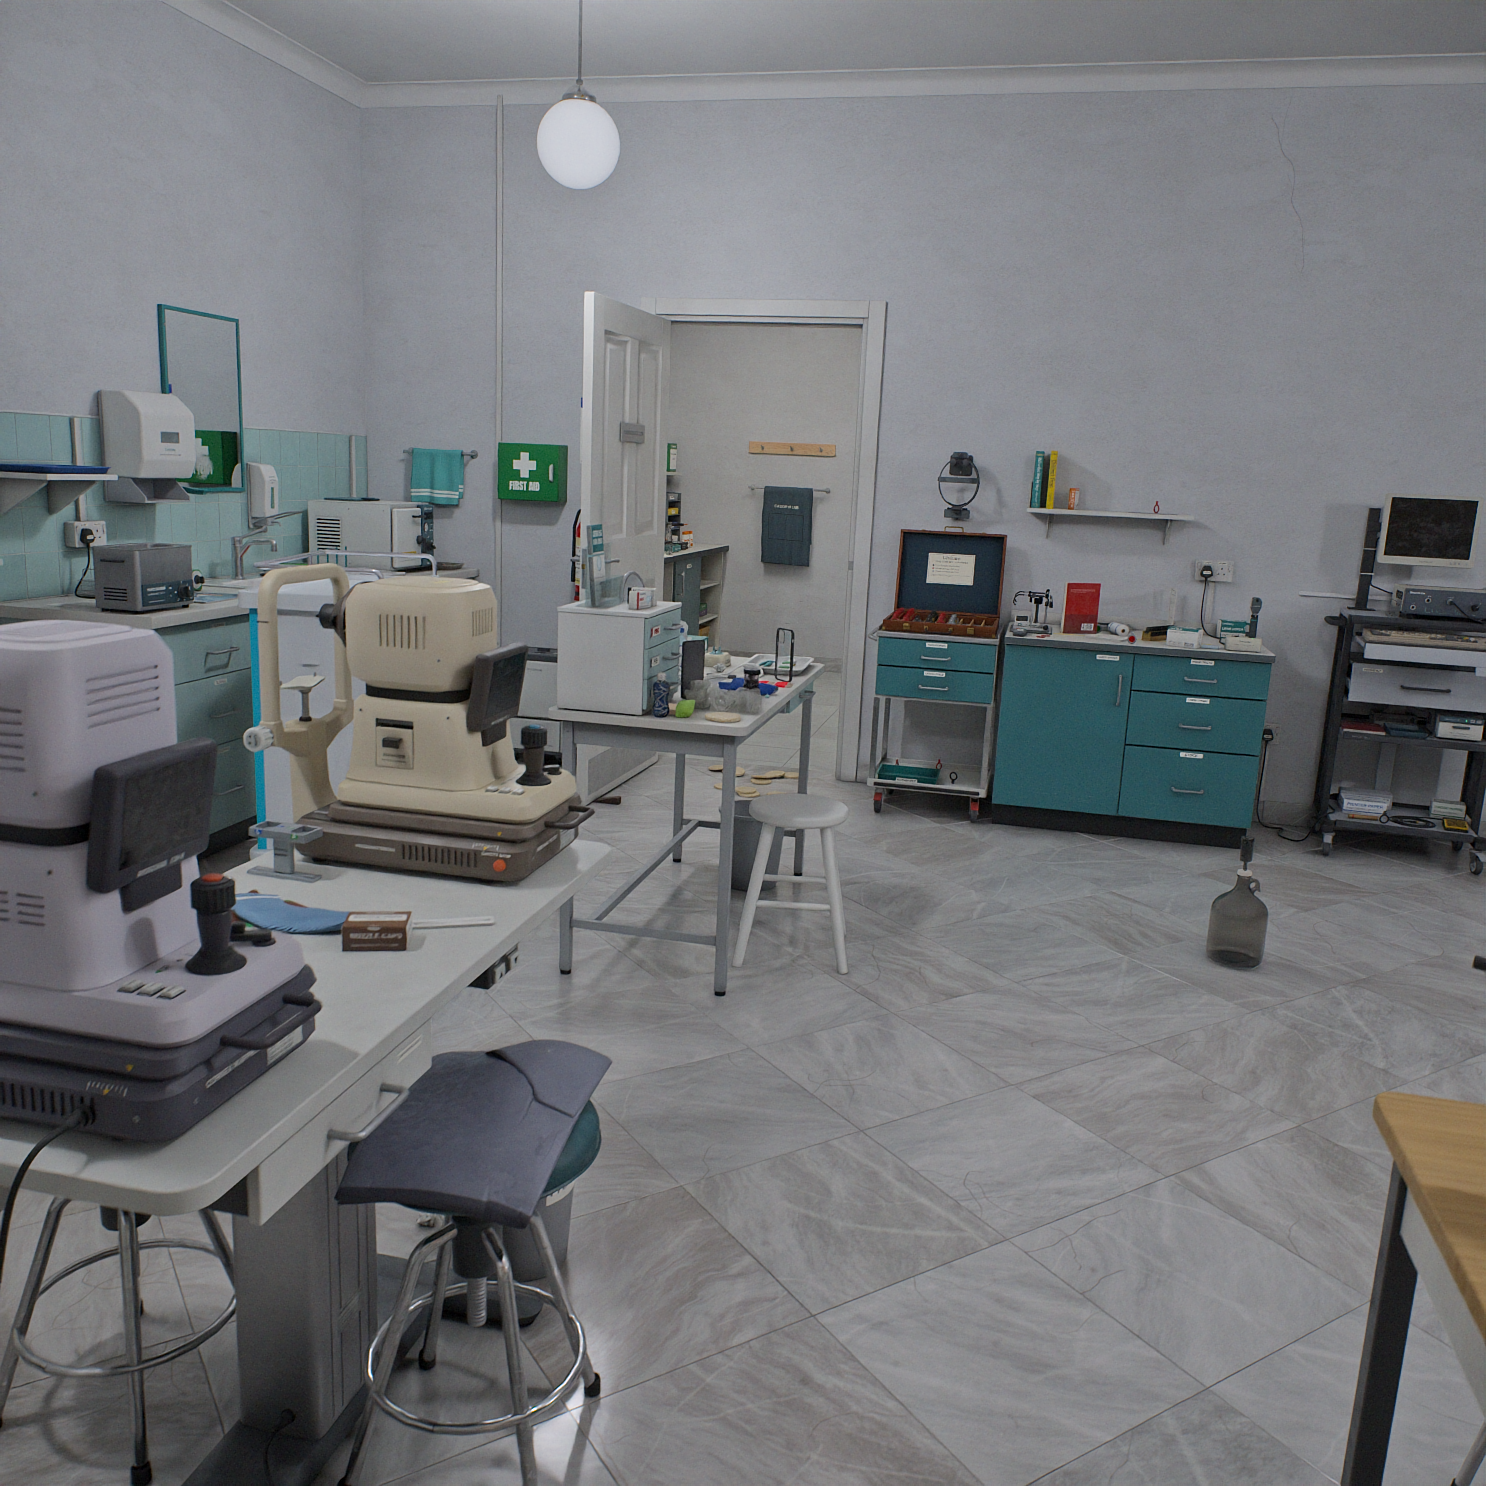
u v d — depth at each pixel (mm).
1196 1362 2092
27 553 4182
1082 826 5218
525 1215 1560
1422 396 5066
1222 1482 1841
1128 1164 2692
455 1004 3330
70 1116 1171
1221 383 5230
